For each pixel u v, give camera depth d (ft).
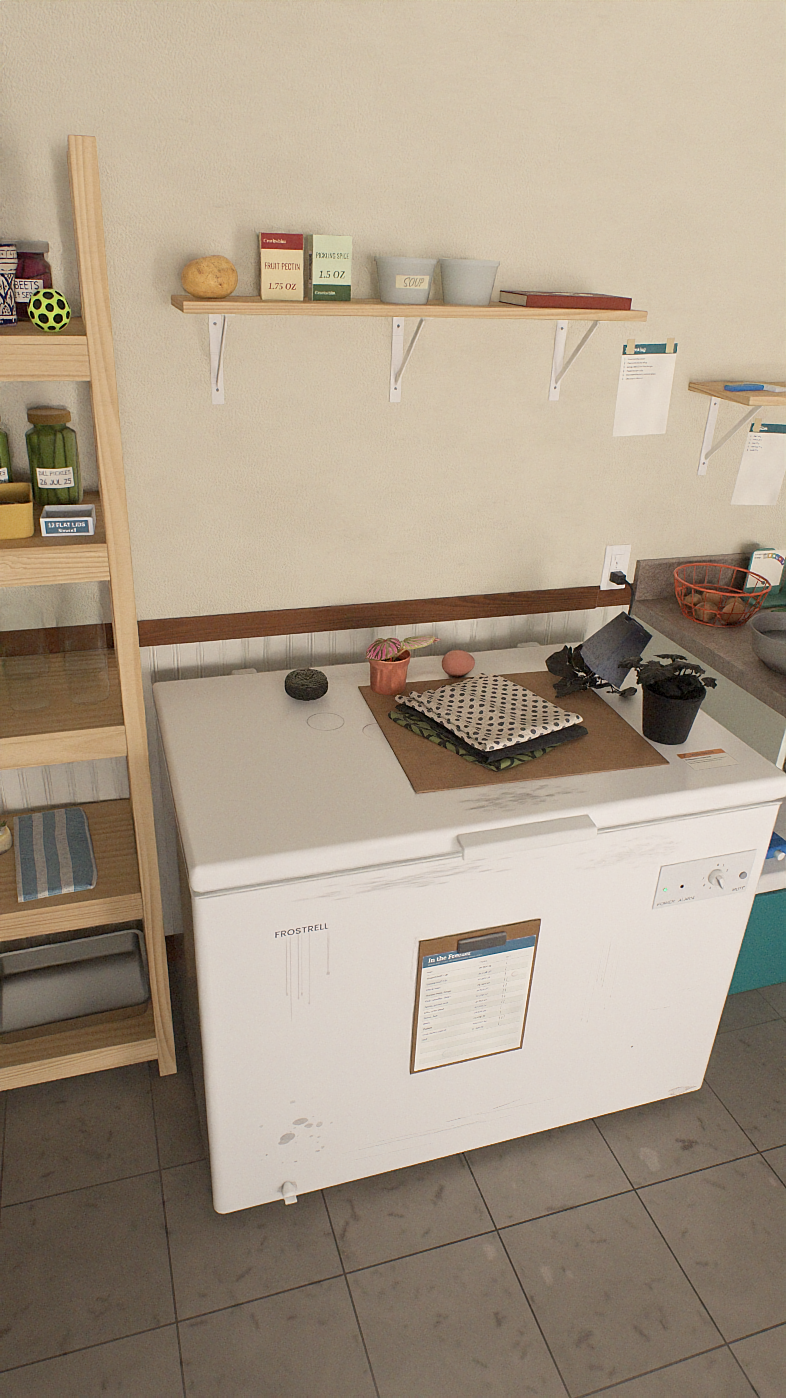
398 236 5.809
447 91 5.527
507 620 7.323
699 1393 4.952
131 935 7.293
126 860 6.256
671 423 6.988
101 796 6.921
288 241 5.286
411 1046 5.486
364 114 5.449
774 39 5.965
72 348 4.445
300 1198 5.896
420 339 6.137
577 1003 5.778
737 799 5.367
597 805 5.091
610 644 6.141
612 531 7.253
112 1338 5.096
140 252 5.415
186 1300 5.297
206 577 6.417
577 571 7.319
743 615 7.051
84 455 5.820
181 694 6.117
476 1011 5.489
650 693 5.623
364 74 5.356
